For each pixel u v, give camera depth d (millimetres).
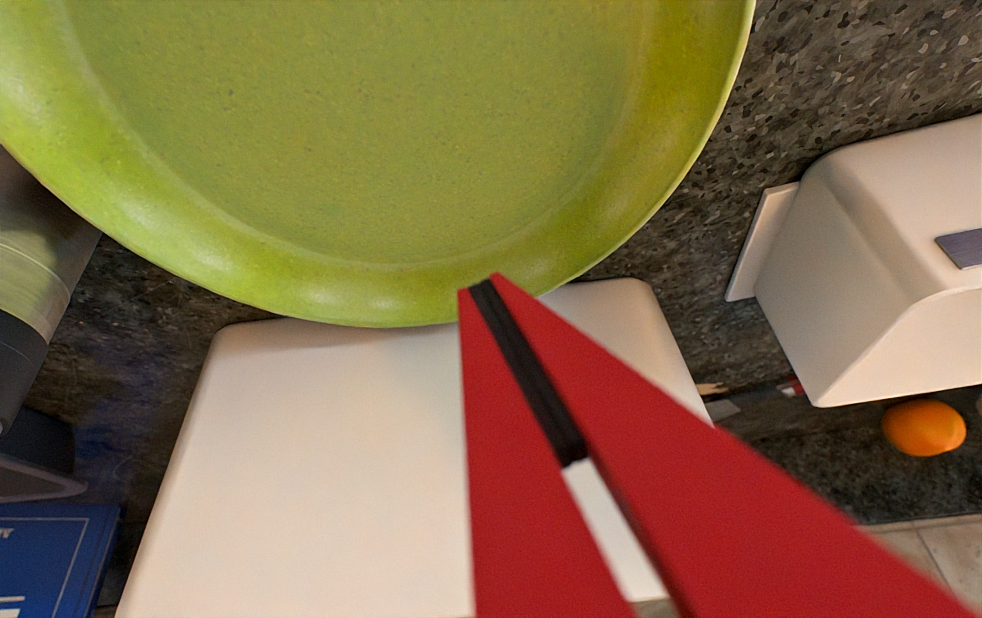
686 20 127
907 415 442
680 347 324
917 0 141
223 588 175
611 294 238
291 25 129
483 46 138
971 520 469
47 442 327
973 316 230
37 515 518
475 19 131
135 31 127
